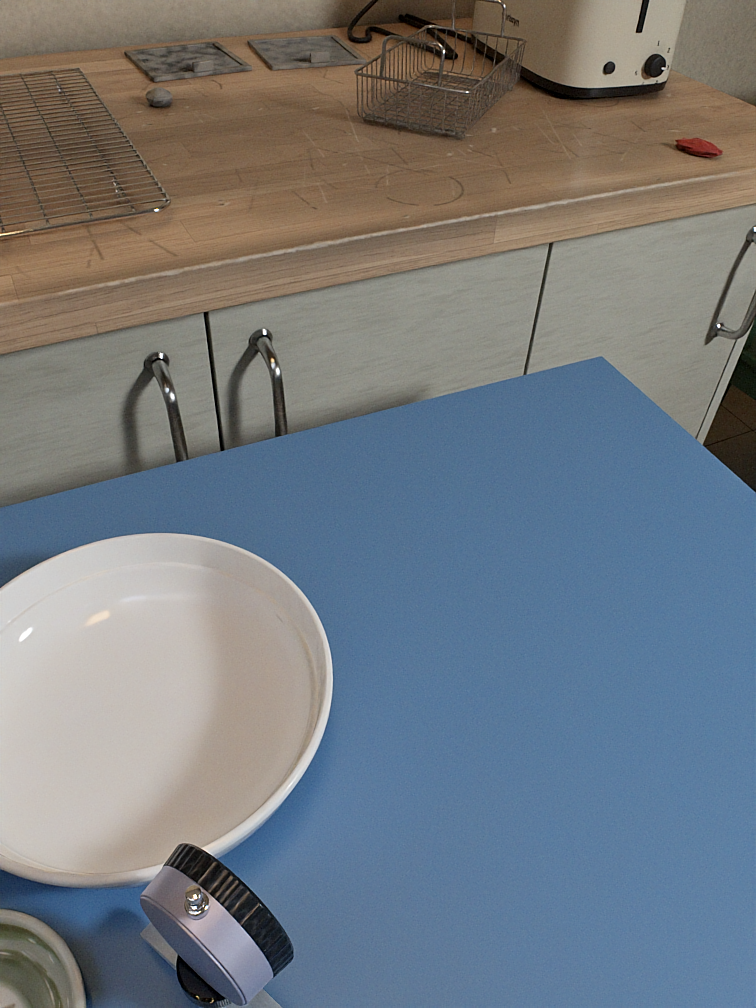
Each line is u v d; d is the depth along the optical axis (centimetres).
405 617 48.3
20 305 54.6
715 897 37.1
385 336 76.2
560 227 71.6
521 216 68.8
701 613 49.4
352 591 49.5
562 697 44.7
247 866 37.3
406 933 35.5
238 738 41.0
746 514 56.0
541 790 40.6
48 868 34.1
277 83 89.9
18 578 43.2
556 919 36.1
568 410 63.8
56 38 96.1
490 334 82.2
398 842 38.4
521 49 88.0
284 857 37.7
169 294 59.0
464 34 108.8
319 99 86.5
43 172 69.9
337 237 62.8
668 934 35.8
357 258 64.3
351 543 52.4
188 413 71.9
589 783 41.0
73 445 68.6
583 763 41.8
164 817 37.8
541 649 47.0
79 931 34.9
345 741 42.2
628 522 54.9
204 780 39.3
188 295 59.8
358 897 36.5
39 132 72.1
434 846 38.4
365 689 44.5
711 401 109.8
